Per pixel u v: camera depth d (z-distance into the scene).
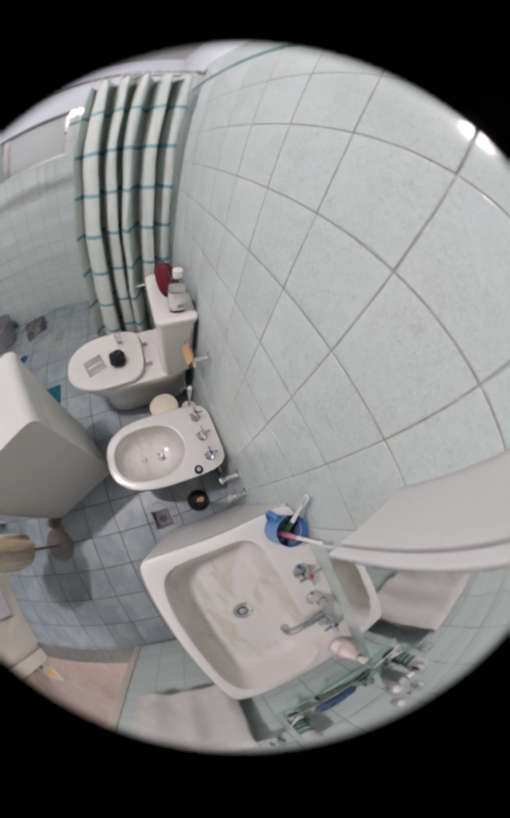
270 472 0.637
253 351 0.536
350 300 0.249
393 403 0.233
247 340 0.548
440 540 0.089
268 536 0.478
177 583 0.470
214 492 1.292
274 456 0.584
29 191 0.528
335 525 0.394
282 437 0.518
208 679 0.368
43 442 0.537
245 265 0.450
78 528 0.955
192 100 0.278
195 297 0.859
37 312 1.511
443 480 0.165
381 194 0.140
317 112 0.106
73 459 0.751
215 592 0.496
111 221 0.681
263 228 0.348
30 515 0.631
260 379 0.543
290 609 0.451
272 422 0.545
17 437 0.419
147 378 1.105
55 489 0.738
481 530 0.061
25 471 0.507
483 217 0.055
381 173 0.121
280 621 0.466
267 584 0.527
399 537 0.132
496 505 0.065
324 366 0.333
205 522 0.899
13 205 0.517
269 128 0.191
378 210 0.156
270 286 0.396
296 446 0.470
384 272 0.190
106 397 1.134
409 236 0.142
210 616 0.447
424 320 0.168
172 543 0.590
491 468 0.102
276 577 0.483
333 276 0.259
